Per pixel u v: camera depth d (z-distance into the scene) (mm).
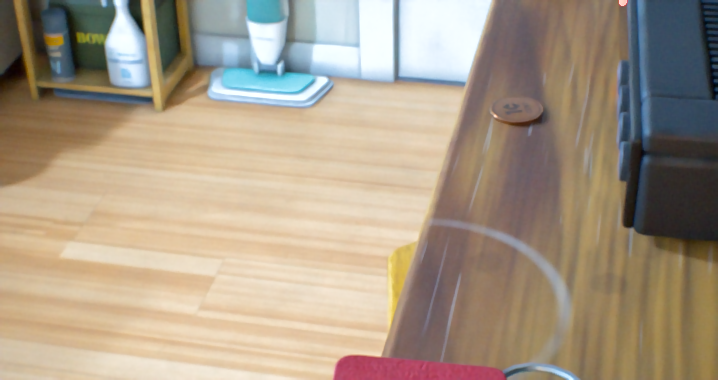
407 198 2665
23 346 2286
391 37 3030
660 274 365
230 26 3133
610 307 352
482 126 438
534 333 344
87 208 2660
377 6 2994
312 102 3005
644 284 361
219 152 2839
